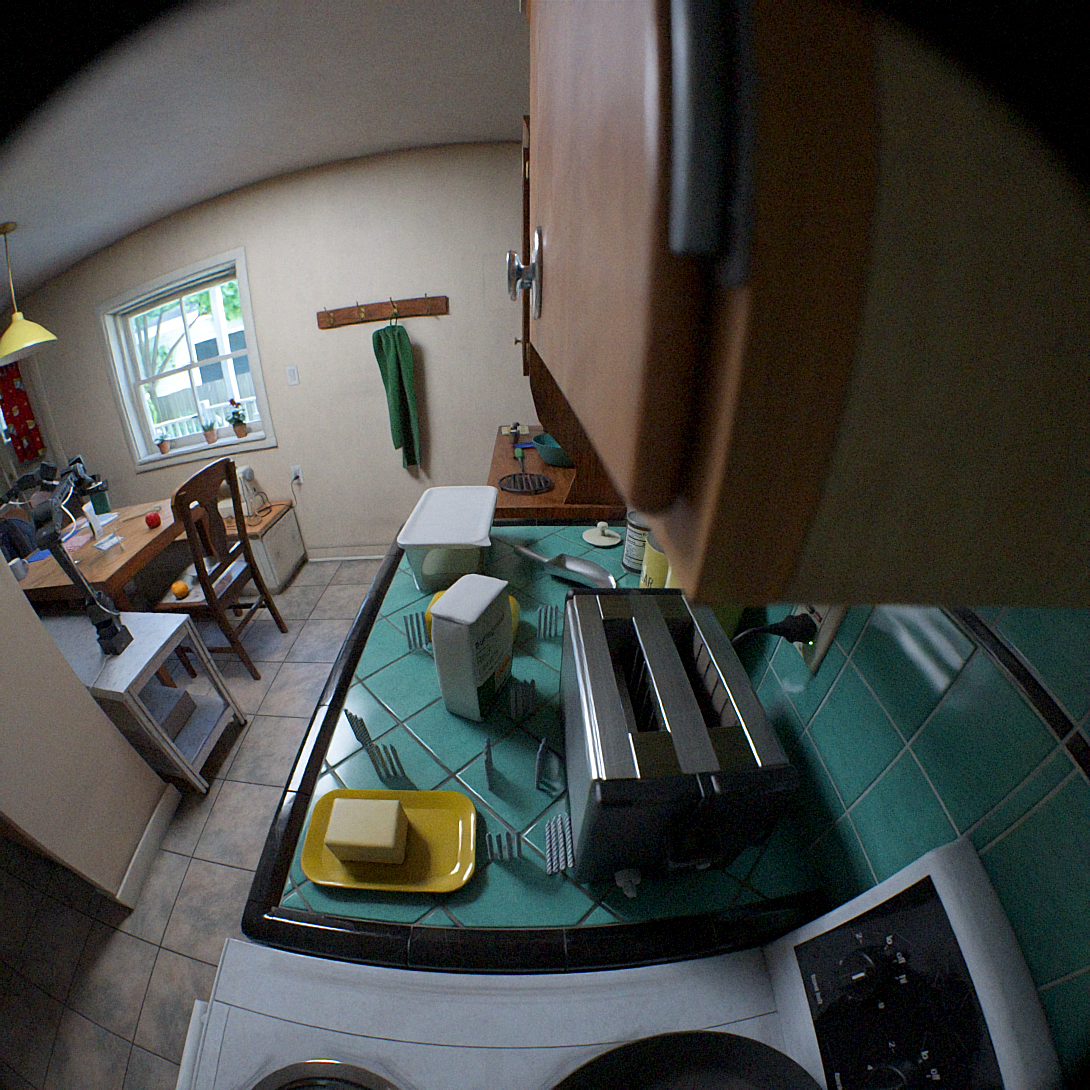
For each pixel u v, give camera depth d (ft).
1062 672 0.471
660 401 0.201
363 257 5.442
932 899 0.586
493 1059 0.858
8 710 2.138
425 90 2.734
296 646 6.763
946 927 0.526
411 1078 0.795
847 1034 0.623
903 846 0.864
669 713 1.117
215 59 1.263
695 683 1.432
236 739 5.188
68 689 2.867
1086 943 0.269
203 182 3.608
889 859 0.906
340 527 8.584
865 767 1.080
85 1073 1.511
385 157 4.375
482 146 4.384
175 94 1.487
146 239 4.412
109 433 6.663
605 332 0.268
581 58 0.207
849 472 0.186
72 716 2.885
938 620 0.828
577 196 0.327
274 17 1.030
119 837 3.230
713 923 1.146
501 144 4.373
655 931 1.141
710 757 0.999
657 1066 0.778
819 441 0.178
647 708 1.435
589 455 4.027
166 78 1.209
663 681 1.211
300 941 1.071
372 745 1.678
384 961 1.067
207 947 3.018
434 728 1.828
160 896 3.317
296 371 6.540
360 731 1.645
